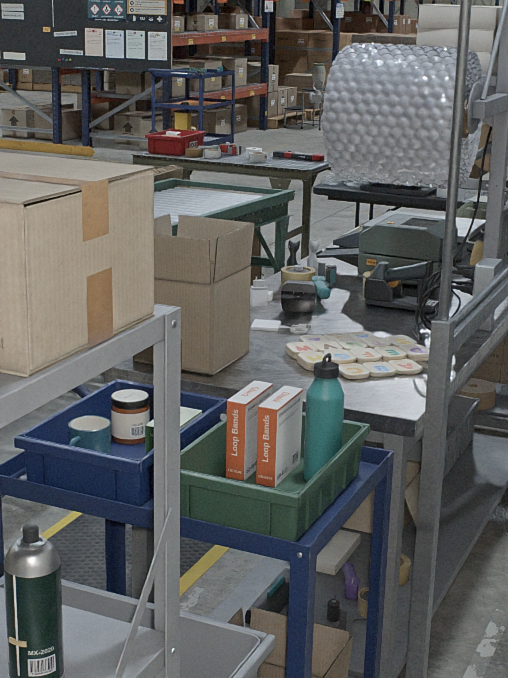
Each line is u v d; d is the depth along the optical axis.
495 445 4.123
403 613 3.005
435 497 2.435
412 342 2.871
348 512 2.094
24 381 1.071
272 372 2.683
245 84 13.786
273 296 3.330
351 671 2.751
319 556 3.233
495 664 3.139
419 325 3.080
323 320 3.105
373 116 2.629
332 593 3.096
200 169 7.214
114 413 2.381
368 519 3.371
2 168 1.199
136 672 1.370
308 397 2.183
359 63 2.663
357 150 2.680
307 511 2.012
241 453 2.215
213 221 2.791
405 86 2.597
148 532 2.847
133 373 2.671
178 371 1.343
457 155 2.237
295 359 2.779
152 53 11.831
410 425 2.415
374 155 2.676
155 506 1.412
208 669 1.912
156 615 1.456
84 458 2.109
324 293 3.245
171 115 12.064
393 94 2.607
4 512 3.967
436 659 3.158
